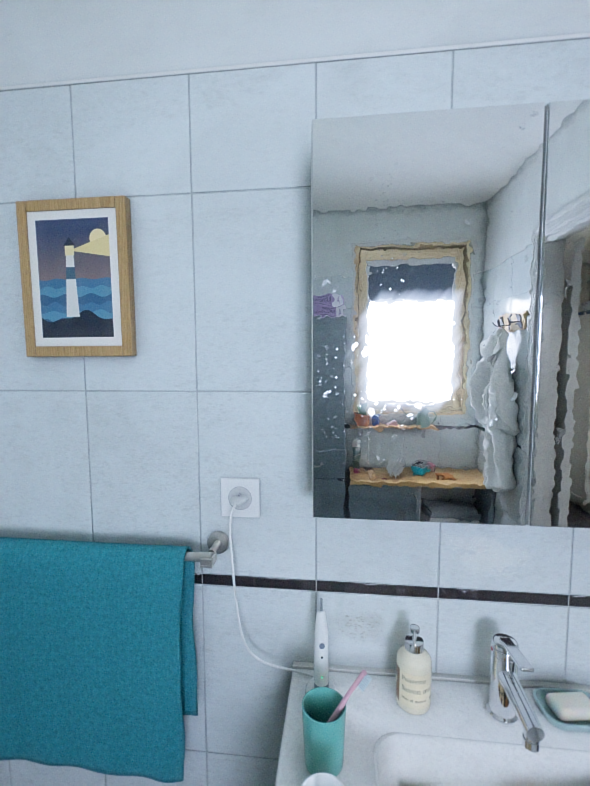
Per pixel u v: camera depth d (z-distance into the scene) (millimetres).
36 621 846
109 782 974
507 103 745
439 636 849
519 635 830
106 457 901
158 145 826
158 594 809
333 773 643
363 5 760
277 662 896
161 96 816
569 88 732
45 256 856
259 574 883
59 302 863
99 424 896
